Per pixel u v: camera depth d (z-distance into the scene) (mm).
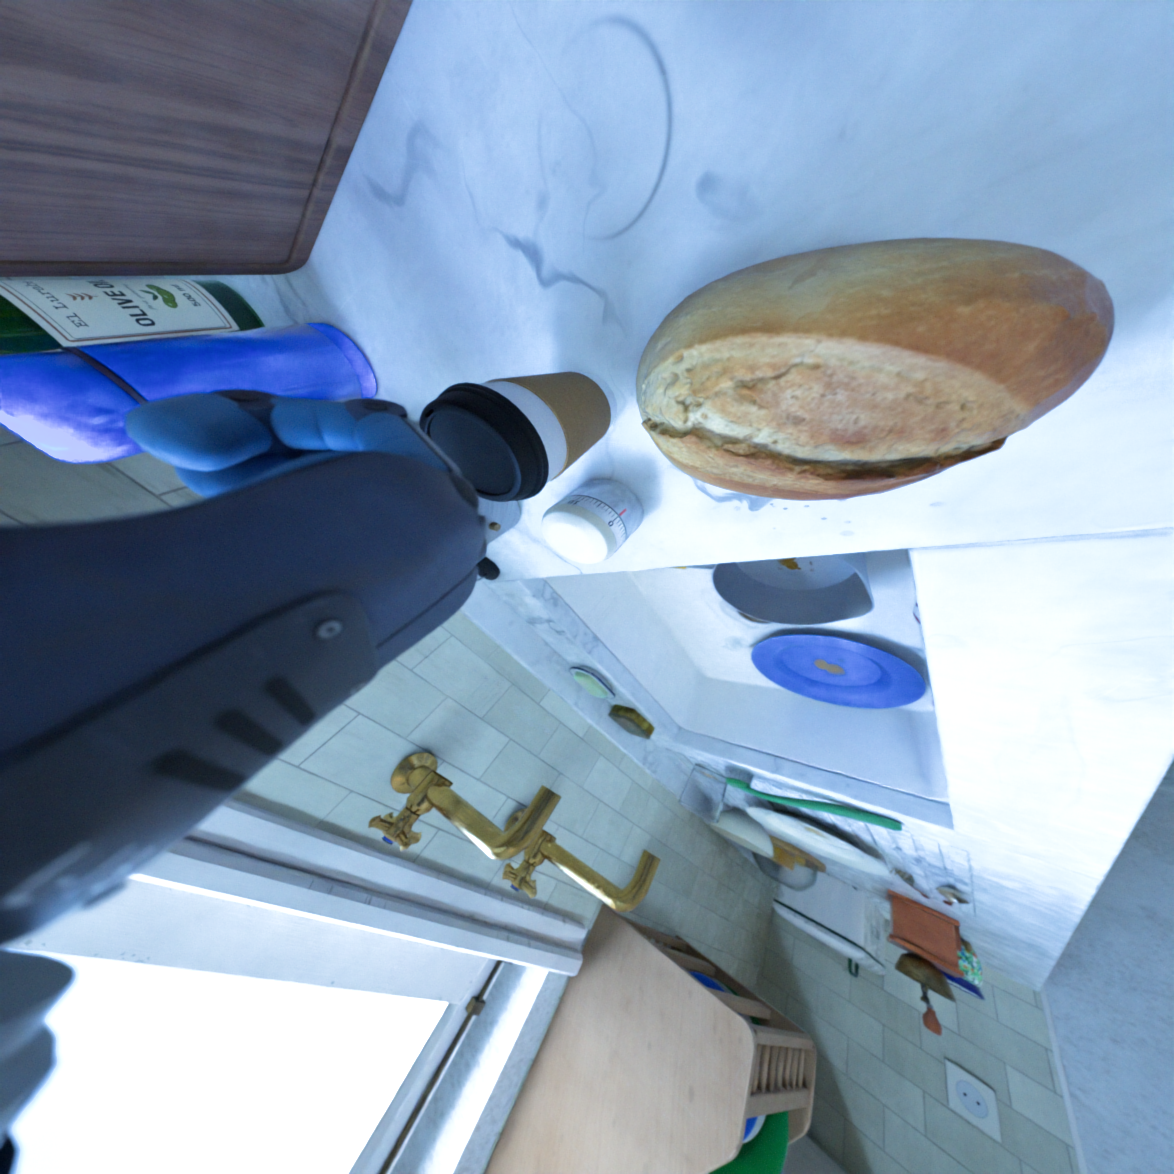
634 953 575
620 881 695
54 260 165
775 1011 654
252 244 204
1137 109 87
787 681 648
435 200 175
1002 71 91
